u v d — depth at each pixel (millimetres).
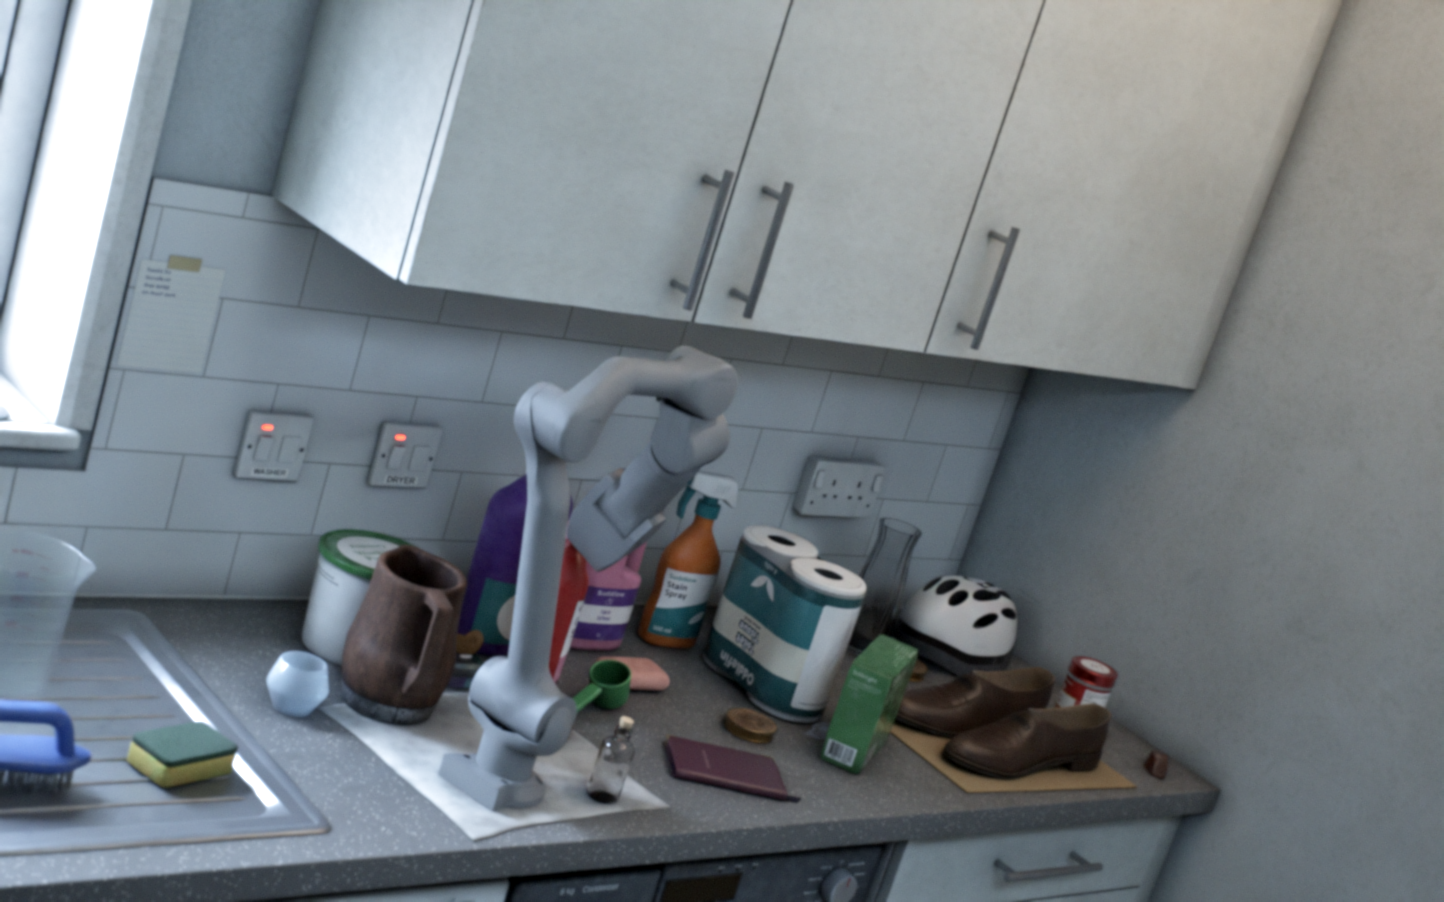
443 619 2321
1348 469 2907
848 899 2667
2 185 2436
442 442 2707
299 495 2605
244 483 2550
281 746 2258
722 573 3117
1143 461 3177
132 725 2209
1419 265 2843
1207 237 2978
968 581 3184
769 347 2993
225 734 2240
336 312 2533
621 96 2263
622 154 2295
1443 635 2783
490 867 2192
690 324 2885
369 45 2277
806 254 2520
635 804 2385
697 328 2895
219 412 2490
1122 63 2726
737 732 2670
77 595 2466
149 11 2244
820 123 2451
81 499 2424
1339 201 2944
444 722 2441
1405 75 2877
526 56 2170
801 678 2752
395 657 2358
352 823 2141
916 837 2627
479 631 2566
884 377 3162
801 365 3046
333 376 2567
